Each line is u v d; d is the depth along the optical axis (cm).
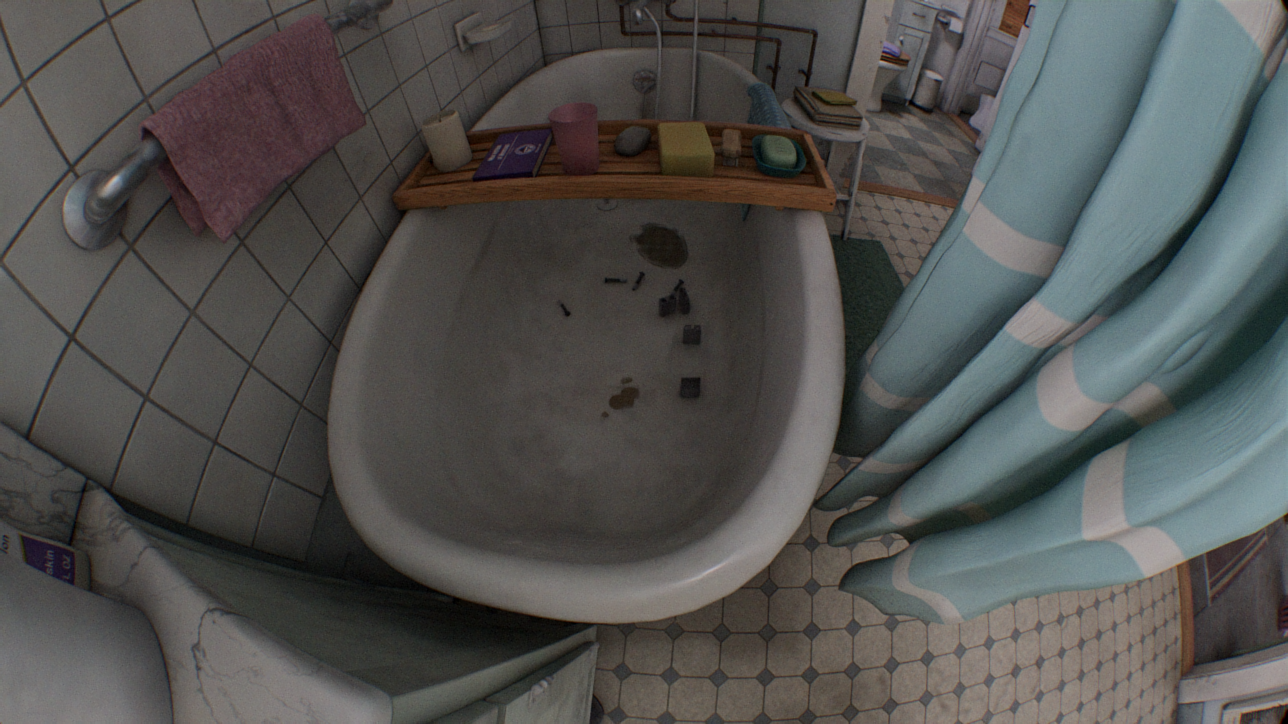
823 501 54.2
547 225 115.4
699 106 116.8
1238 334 7.2
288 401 43.2
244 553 33.5
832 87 120.3
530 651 35.2
